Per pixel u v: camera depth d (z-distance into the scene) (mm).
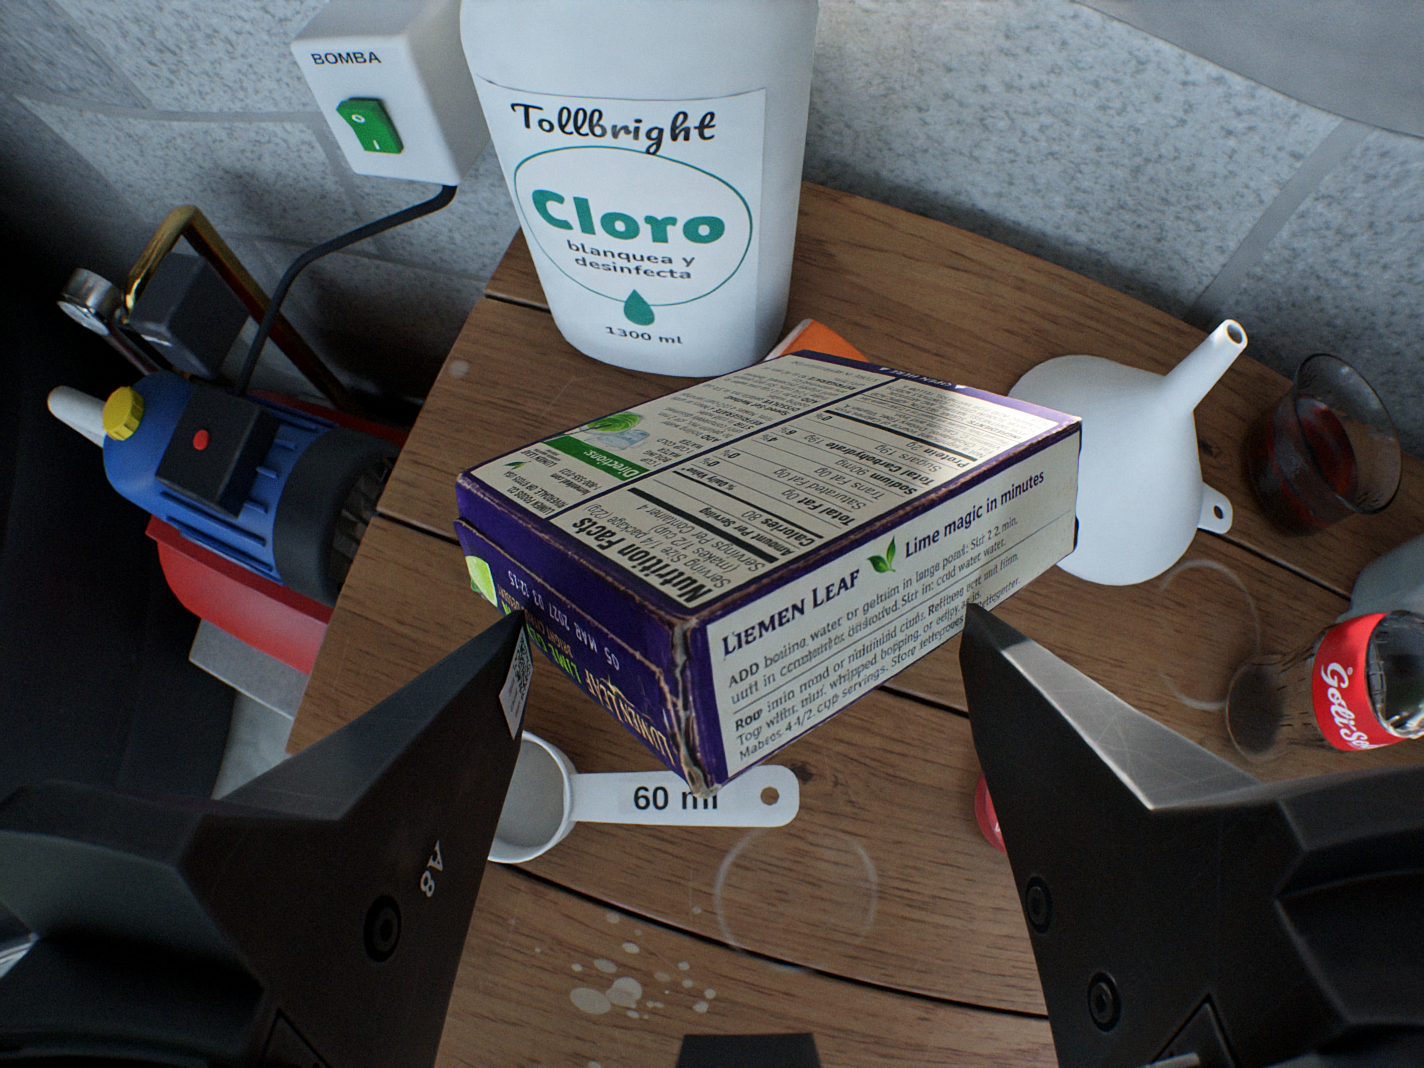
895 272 370
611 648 102
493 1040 278
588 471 131
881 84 334
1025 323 362
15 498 638
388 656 322
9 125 567
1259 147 258
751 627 96
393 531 337
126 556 850
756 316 313
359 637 325
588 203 242
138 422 536
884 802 305
